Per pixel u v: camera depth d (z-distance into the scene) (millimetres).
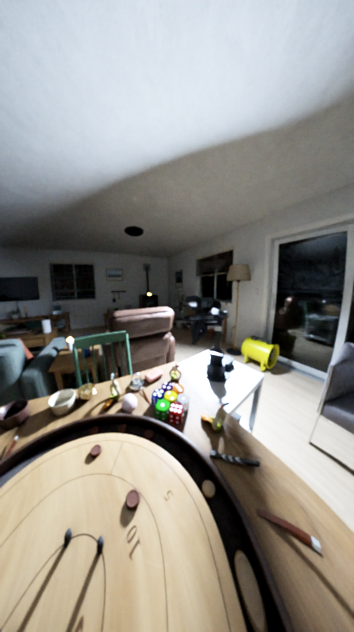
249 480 263
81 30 446
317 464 692
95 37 452
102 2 417
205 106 629
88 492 231
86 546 176
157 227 2412
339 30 475
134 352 1334
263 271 2039
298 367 1715
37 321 3032
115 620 146
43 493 223
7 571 170
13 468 265
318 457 726
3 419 347
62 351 1299
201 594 152
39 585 161
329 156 849
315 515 210
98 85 539
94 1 417
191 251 3684
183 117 692
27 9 439
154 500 225
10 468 264
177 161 1048
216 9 422
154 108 640
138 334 1280
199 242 3257
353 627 161
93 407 486
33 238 2488
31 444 300
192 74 515
